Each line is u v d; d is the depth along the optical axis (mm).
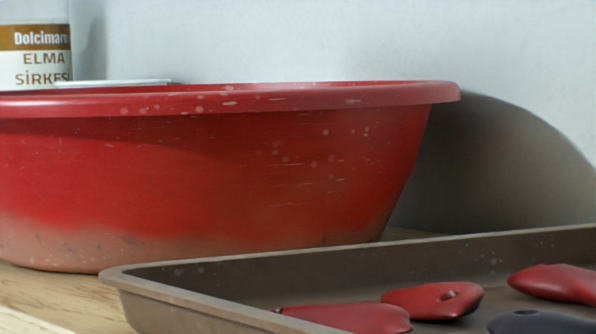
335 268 690
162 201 781
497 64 911
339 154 801
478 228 941
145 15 1326
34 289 772
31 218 809
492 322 534
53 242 811
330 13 1067
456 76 947
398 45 999
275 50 1137
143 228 789
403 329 559
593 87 840
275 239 805
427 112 871
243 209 789
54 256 816
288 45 1120
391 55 1007
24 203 805
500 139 915
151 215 785
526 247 736
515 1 892
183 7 1262
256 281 672
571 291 652
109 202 784
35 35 1382
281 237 806
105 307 708
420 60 979
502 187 917
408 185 1002
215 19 1215
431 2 963
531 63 884
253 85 1025
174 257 798
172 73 1290
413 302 630
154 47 1316
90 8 1428
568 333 527
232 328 544
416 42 981
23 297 746
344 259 692
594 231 755
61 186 787
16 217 816
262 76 1158
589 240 753
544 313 533
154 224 788
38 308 710
